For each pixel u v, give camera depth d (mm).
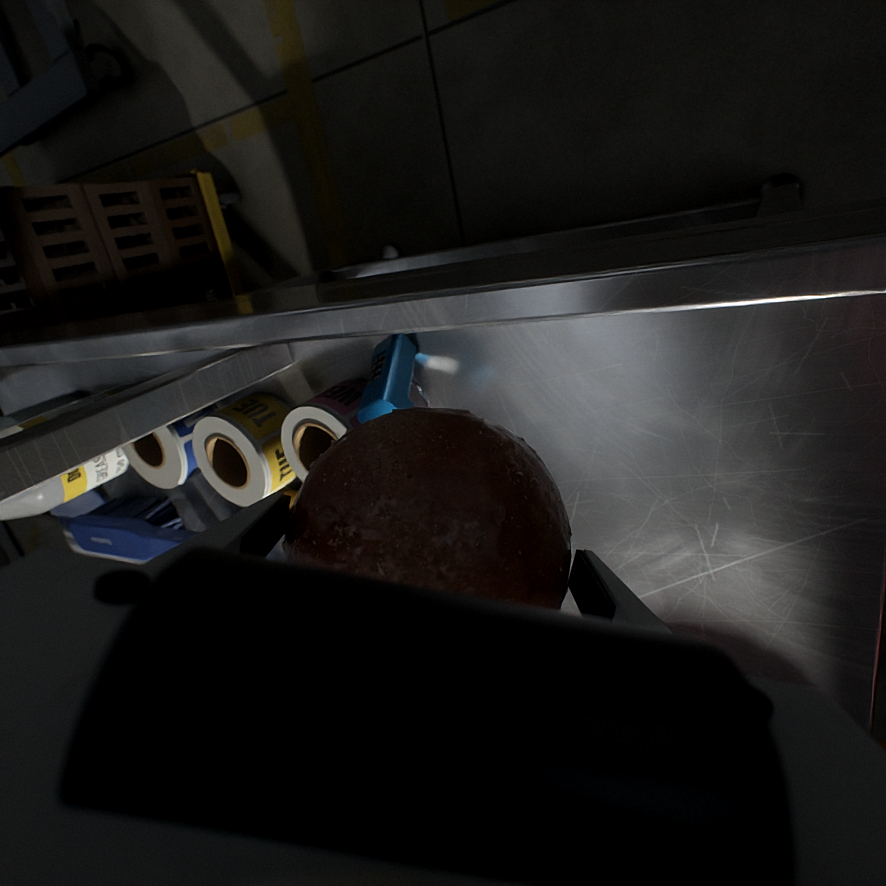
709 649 54
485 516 127
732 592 334
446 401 377
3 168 1919
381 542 125
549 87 1027
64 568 71
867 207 238
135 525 557
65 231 1156
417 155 1201
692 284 212
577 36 974
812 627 319
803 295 197
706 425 301
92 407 314
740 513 312
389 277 367
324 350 411
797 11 832
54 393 634
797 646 328
